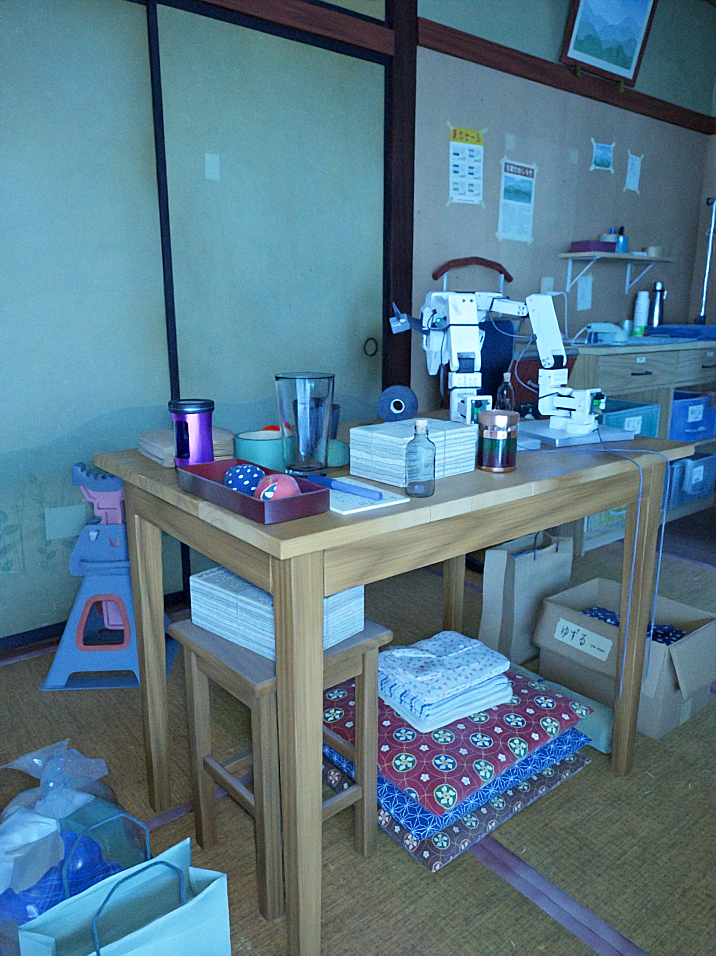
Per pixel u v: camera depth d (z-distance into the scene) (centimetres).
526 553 194.2
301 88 219.9
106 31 185.5
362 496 91.4
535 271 303.8
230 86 205.6
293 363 237.1
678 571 259.7
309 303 236.5
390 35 233.9
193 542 101.7
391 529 85.4
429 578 252.3
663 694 155.6
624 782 144.6
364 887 118.2
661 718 157.3
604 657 162.2
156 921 81.4
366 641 111.9
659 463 130.2
